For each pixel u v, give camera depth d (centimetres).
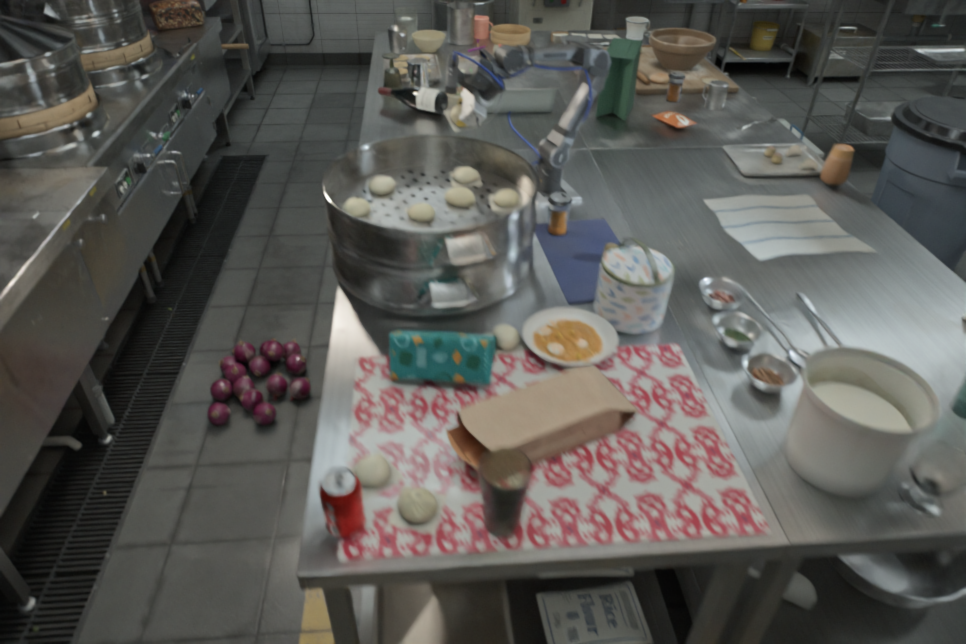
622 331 153.8
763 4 520.4
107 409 230.5
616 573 167.8
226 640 178.2
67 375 194.6
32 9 255.9
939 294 169.9
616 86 257.9
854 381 125.3
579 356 144.2
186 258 324.6
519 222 155.0
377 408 134.4
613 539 111.4
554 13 491.7
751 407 136.8
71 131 230.9
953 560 166.1
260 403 241.9
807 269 178.1
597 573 167.6
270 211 362.6
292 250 331.9
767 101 511.9
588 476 121.8
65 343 193.9
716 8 561.4
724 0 494.1
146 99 268.2
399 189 178.0
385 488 118.8
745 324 154.3
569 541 111.0
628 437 129.4
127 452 228.4
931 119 285.7
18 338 171.9
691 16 556.7
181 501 212.9
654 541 111.5
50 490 216.2
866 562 174.6
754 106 274.3
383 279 154.0
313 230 347.5
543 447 121.8
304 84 523.8
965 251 342.4
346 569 106.5
